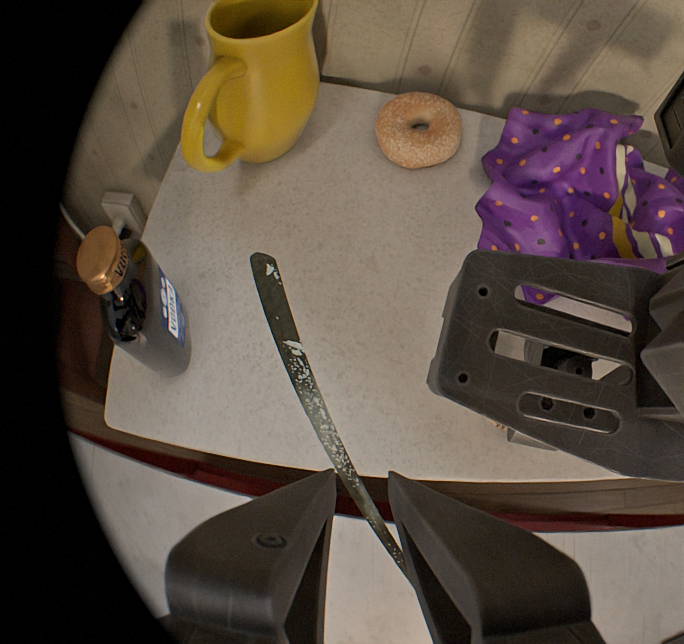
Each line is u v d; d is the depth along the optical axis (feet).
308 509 0.260
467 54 1.306
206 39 0.976
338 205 1.145
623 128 1.361
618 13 1.192
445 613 0.284
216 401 0.827
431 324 1.162
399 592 1.100
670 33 1.261
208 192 0.960
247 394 0.875
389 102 1.247
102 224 1.691
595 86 1.477
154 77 1.013
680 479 0.471
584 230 1.417
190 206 0.922
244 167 1.036
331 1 1.017
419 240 1.227
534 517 3.206
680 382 0.299
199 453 2.521
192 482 0.915
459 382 0.401
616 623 1.345
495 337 0.432
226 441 0.809
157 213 0.861
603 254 1.381
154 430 0.713
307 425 0.925
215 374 0.846
